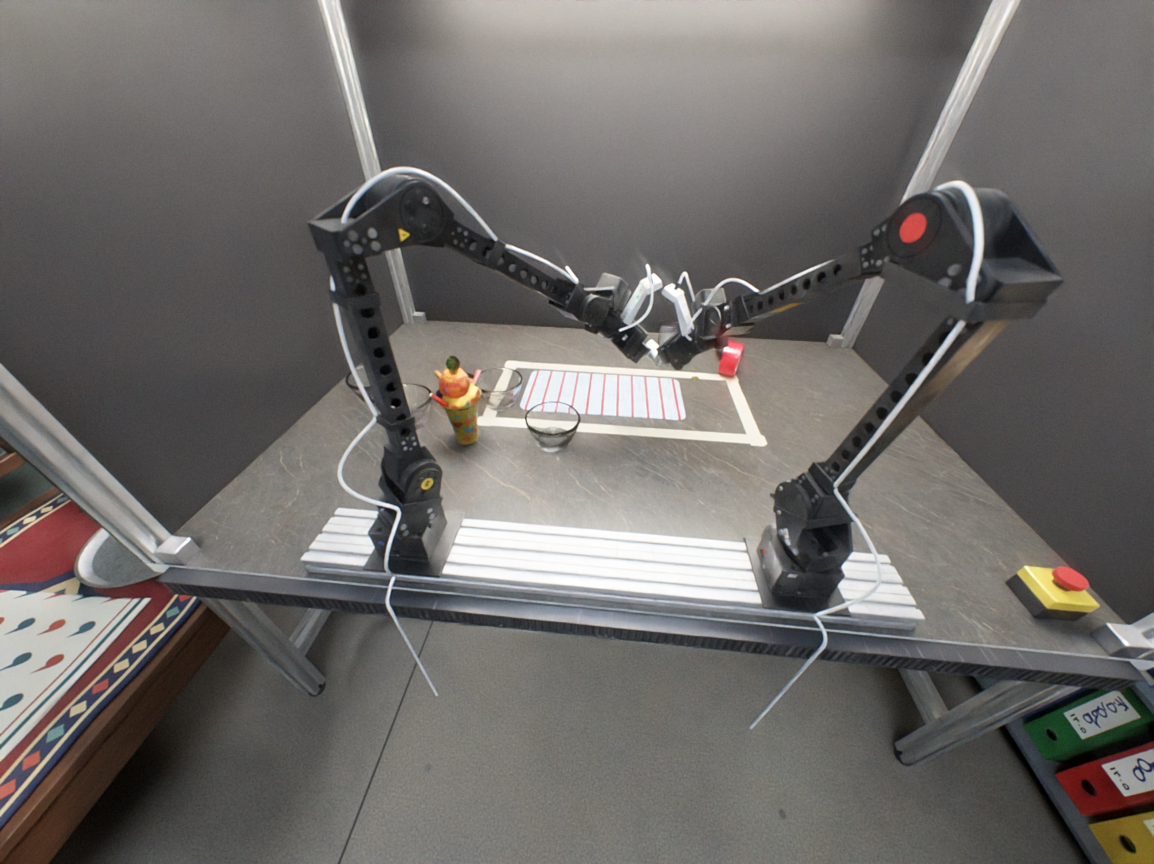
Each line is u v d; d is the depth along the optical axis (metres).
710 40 1.060
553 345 1.478
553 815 0.986
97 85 0.627
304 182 1.052
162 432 0.755
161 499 0.761
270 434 1.000
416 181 0.449
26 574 1.014
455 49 1.117
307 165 1.058
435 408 1.146
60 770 0.720
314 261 1.106
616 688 1.209
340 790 1.016
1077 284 0.787
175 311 0.762
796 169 1.214
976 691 1.221
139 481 0.722
